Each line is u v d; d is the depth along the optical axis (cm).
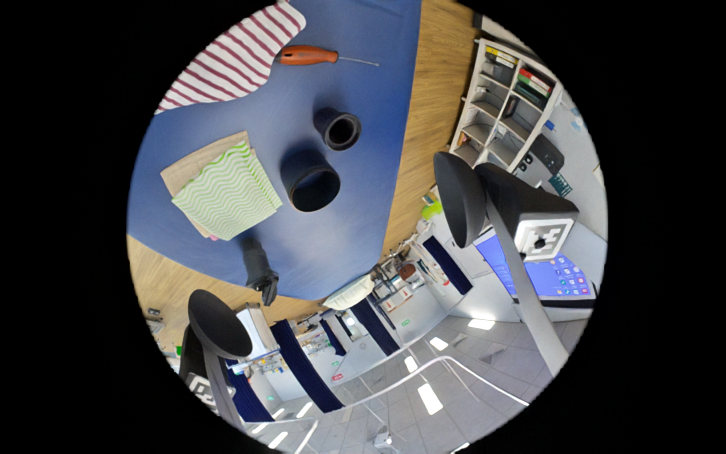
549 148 67.7
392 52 15.7
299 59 10.4
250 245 28.5
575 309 62.6
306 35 9.1
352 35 11.3
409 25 11.5
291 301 311.4
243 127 14.5
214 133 12.2
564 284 84.8
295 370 175.1
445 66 79.7
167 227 13.3
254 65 8.5
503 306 261.3
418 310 654.4
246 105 12.6
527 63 37.2
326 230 47.1
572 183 70.5
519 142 114.2
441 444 63.7
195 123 9.2
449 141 178.7
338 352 499.6
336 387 489.8
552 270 103.1
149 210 9.0
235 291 153.3
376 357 572.5
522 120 94.9
